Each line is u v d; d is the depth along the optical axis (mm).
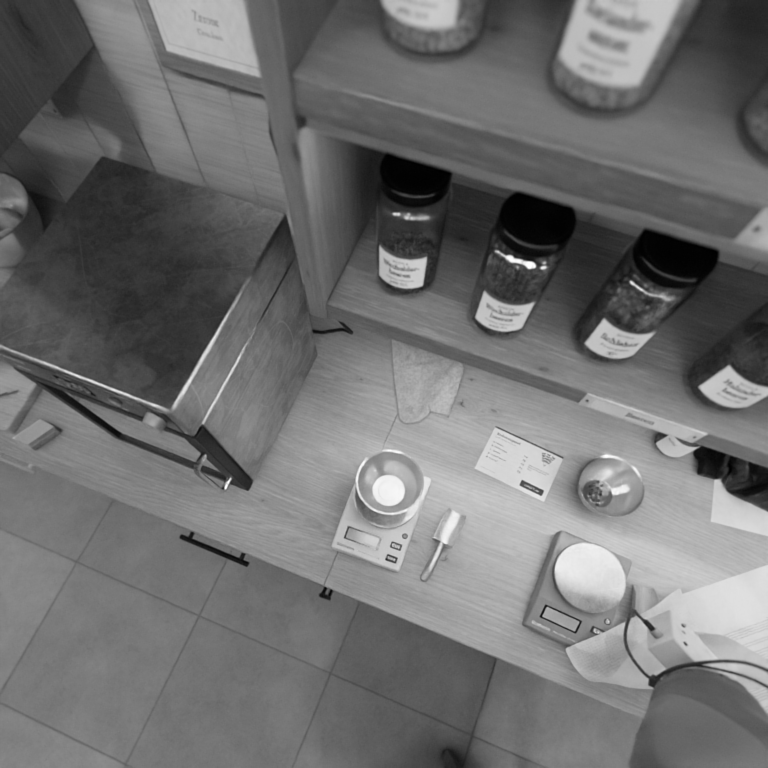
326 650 1530
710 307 499
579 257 519
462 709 1475
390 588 695
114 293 487
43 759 1447
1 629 1559
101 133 701
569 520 721
